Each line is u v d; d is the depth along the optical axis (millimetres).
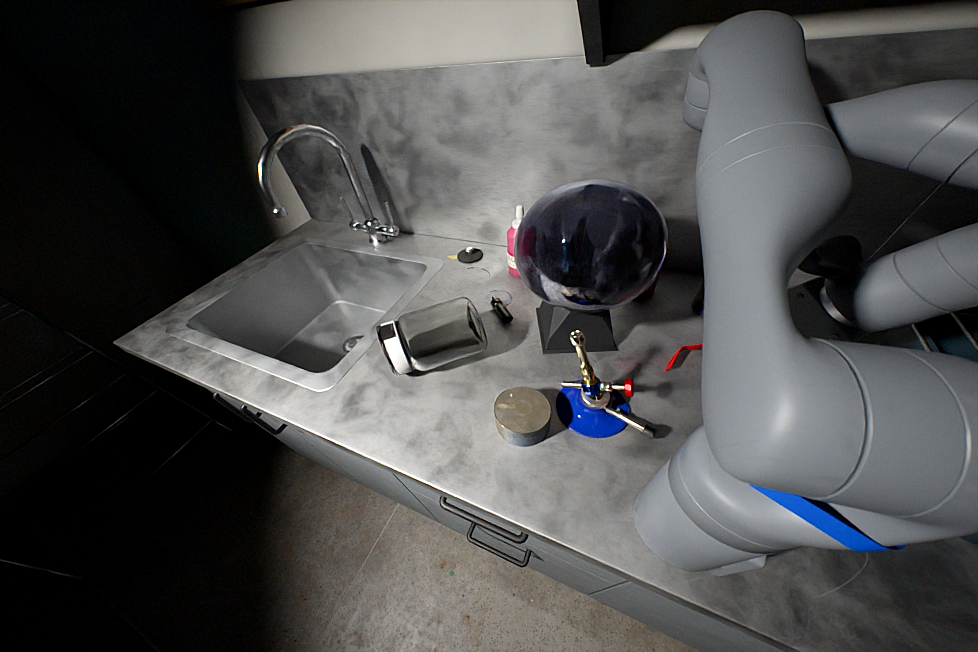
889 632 303
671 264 704
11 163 1133
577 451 451
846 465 144
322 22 634
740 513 221
